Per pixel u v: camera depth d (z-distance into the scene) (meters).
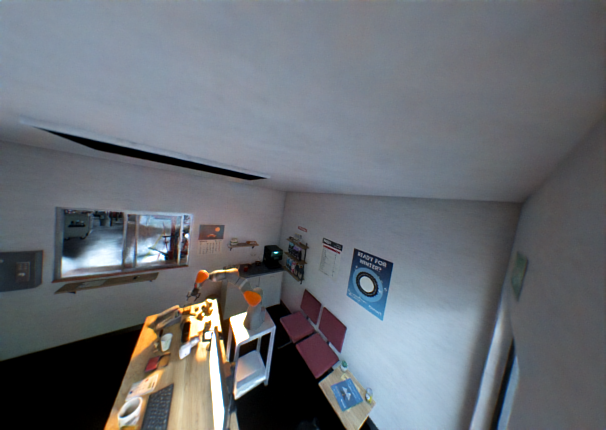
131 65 0.271
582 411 0.149
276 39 0.192
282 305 3.392
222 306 2.847
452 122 0.303
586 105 0.224
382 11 0.151
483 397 0.962
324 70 0.227
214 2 0.163
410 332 1.454
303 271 2.766
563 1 0.129
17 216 1.676
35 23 0.216
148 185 2.253
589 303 0.174
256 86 0.280
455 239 1.256
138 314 2.383
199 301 2.873
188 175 2.516
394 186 1.076
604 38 0.148
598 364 0.143
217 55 0.227
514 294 0.567
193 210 2.623
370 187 1.271
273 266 3.273
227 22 0.180
